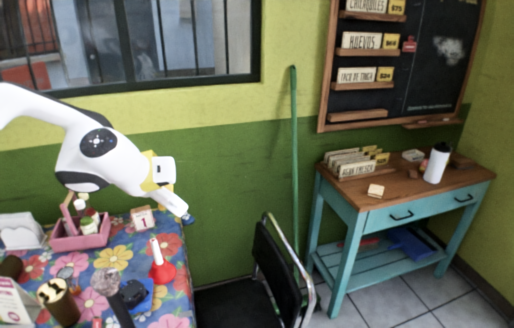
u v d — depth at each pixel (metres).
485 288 1.515
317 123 1.237
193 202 1.265
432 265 1.754
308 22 1.030
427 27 1.156
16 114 0.447
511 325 1.270
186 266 0.898
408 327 1.382
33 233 0.871
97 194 1.108
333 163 1.280
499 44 1.276
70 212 1.108
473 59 1.312
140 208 0.977
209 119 1.100
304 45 1.069
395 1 1.024
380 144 1.436
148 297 0.729
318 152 1.340
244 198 1.341
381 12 1.031
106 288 0.407
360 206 1.053
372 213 1.095
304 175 1.383
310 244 1.577
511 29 1.189
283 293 0.813
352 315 1.465
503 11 1.203
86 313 0.695
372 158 1.339
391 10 1.038
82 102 0.930
